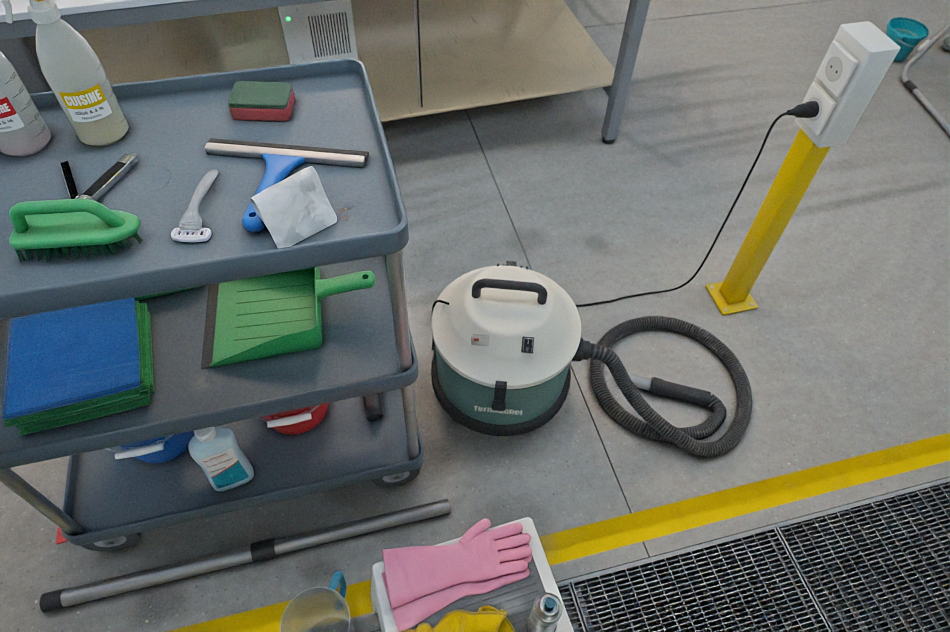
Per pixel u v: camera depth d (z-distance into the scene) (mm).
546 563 1320
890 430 1789
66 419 1137
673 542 1585
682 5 3157
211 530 1569
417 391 1818
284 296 1325
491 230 2203
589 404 1810
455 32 2507
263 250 918
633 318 1996
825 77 1453
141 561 1520
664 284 2082
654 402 1820
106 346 1164
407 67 2355
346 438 1538
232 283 1342
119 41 2399
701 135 2550
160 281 867
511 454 1712
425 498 1633
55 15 902
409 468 1494
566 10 2632
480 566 1296
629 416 1749
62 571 1502
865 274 2135
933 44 2723
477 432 1747
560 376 1568
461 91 2277
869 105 2706
